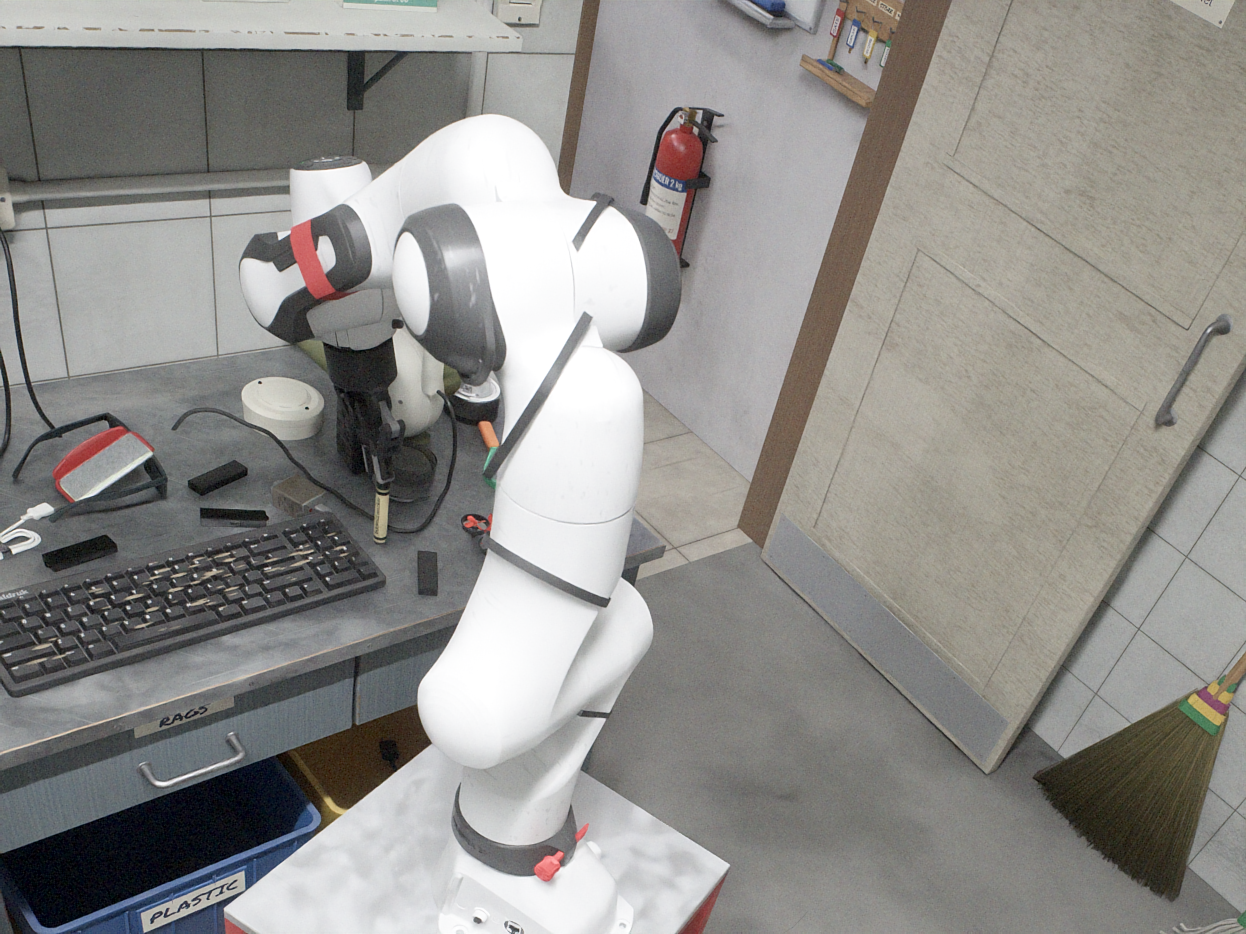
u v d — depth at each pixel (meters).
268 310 1.137
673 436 3.386
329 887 1.257
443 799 1.376
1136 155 2.030
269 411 1.589
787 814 2.517
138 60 1.386
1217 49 1.882
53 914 1.743
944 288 2.401
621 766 2.482
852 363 2.642
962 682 2.713
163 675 1.290
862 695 2.845
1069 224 2.160
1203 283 2.013
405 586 1.487
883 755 2.722
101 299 1.542
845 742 2.717
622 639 1.088
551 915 1.218
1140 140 2.017
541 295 0.855
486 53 1.645
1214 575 2.449
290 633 1.381
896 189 2.408
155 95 1.423
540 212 0.861
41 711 1.216
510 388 0.883
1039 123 2.139
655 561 2.977
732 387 3.252
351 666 1.454
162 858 1.852
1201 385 2.079
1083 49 2.037
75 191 1.418
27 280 1.467
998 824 2.671
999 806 2.712
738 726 2.658
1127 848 2.649
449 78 1.653
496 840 1.178
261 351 1.738
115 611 1.300
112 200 1.470
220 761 1.365
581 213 0.882
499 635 0.976
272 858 1.689
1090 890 2.608
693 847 1.428
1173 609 2.542
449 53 1.629
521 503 0.911
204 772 1.352
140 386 1.610
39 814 1.283
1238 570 2.408
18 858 1.787
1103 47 2.011
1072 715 2.827
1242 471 2.331
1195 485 2.410
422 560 1.511
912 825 2.596
